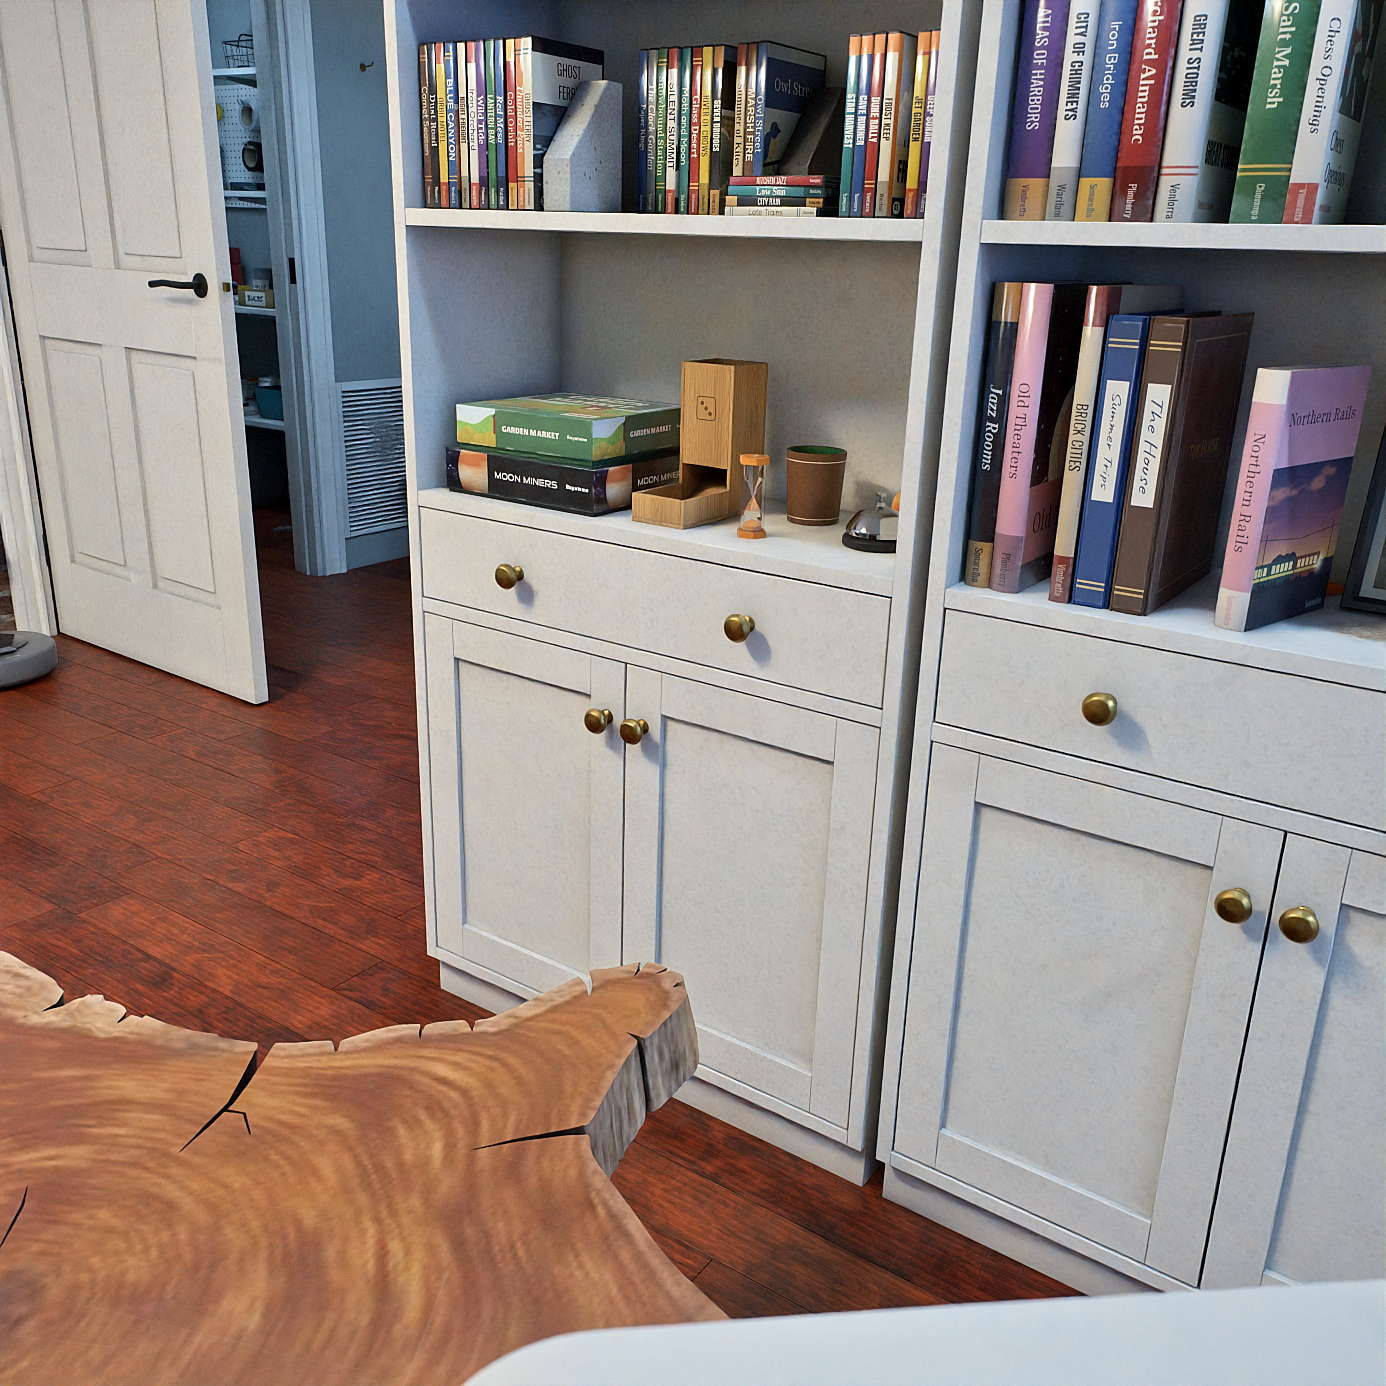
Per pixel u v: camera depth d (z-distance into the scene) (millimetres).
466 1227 1017
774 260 1696
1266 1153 1301
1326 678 1153
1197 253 1403
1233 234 1106
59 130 3110
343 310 4302
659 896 1704
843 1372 310
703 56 1524
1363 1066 1232
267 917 2241
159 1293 948
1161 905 1306
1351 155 1164
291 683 3395
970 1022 1474
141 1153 1088
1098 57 1157
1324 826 1187
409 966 2105
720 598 1514
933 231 1254
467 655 1787
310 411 4278
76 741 2971
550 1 1772
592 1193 1057
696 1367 310
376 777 2829
